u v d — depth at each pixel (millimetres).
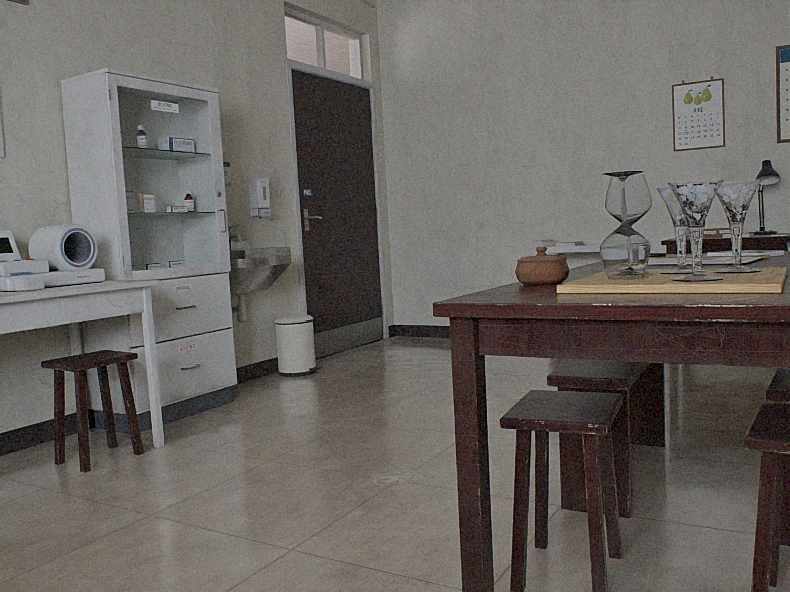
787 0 4273
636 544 1908
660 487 2304
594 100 4942
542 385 3867
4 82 3078
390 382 4163
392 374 4393
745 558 1788
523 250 5330
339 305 5301
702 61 4559
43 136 3242
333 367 4730
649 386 2707
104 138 3174
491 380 4066
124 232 3209
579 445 2127
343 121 5347
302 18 5028
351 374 4462
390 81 5760
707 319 1187
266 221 4590
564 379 2062
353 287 5462
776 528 1611
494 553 1908
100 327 3329
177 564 1939
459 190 5548
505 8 5199
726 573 1719
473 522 1488
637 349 1299
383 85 5797
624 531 1994
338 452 2878
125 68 3636
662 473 2430
